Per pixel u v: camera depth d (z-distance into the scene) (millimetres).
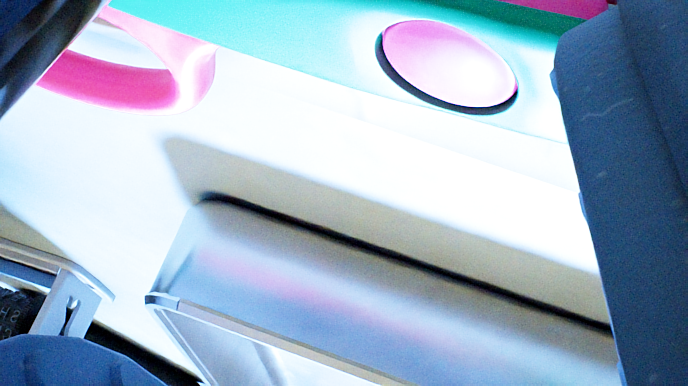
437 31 90
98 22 141
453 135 131
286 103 142
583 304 169
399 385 170
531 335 172
